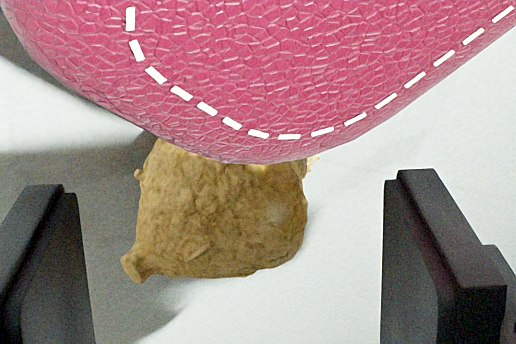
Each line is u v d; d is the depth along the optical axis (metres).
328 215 0.211
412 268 0.103
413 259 0.103
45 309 0.101
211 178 0.147
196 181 0.148
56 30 0.087
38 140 0.159
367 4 0.094
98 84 0.094
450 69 0.110
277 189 0.149
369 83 0.105
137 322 0.224
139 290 0.212
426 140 0.199
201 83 0.096
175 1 0.085
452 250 0.095
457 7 0.098
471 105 0.193
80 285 0.123
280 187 0.150
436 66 0.107
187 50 0.091
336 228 0.217
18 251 0.100
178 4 0.086
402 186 0.118
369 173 0.202
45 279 0.102
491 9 0.101
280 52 0.096
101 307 0.213
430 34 0.101
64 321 0.111
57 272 0.109
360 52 0.100
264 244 0.153
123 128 0.164
